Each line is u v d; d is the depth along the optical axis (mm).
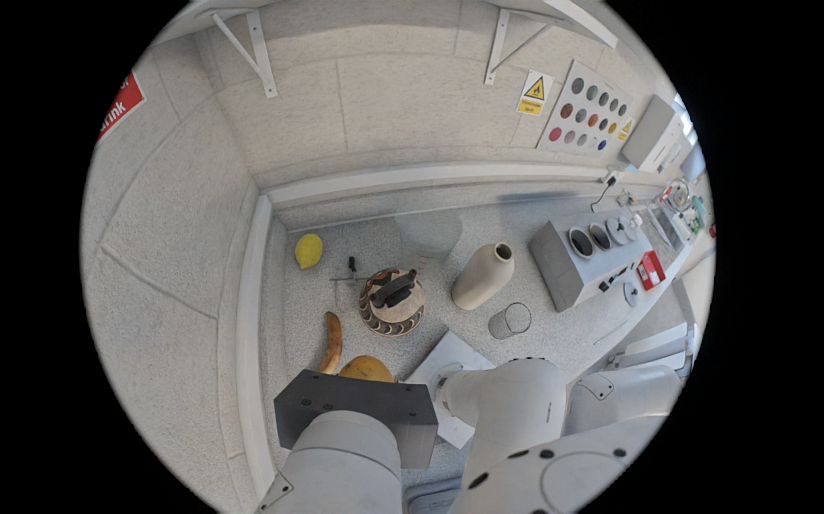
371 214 643
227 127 314
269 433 267
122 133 81
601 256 441
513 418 135
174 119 165
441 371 408
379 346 461
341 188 522
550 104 405
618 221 526
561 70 316
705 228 816
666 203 941
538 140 513
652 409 71
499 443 127
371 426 112
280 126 363
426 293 533
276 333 420
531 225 666
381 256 586
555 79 340
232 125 319
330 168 491
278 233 540
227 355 253
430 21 244
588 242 467
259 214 432
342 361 438
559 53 278
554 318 491
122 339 79
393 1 206
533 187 675
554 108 411
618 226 465
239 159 374
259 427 229
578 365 411
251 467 171
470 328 486
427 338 473
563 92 364
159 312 142
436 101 393
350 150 462
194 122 212
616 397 103
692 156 522
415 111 408
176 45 111
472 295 429
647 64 203
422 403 152
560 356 432
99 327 54
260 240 417
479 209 691
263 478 165
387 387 177
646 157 436
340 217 623
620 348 1140
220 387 208
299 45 240
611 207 770
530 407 133
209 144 262
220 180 305
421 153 510
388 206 628
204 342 210
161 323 141
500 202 713
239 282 344
